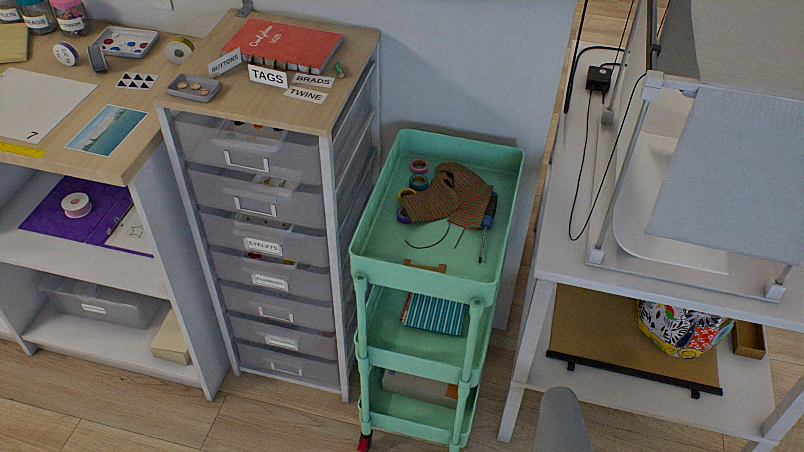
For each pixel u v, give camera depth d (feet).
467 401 6.269
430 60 5.077
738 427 5.306
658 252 4.598
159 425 6.325
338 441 6.256
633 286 4.424
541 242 4.672
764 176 3.706
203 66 4.594
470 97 5.220
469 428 5.814
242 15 5.051
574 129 5.541
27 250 5.676
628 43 5.061
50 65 5.126
